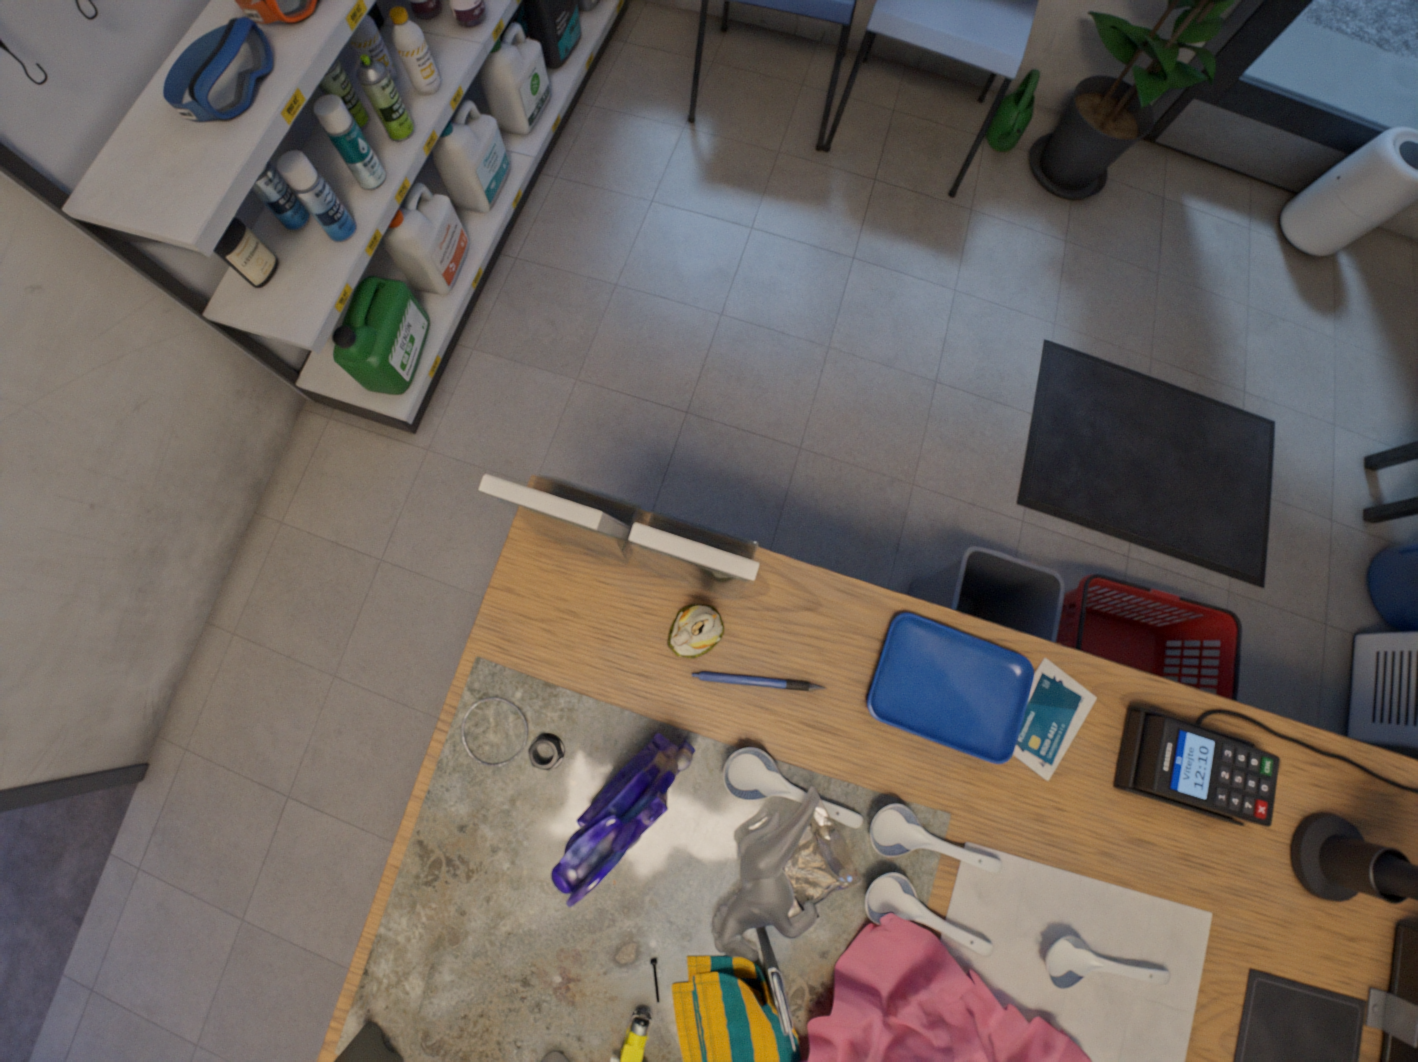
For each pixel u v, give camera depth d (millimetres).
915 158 1901
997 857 595
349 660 1536
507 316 1762
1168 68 1387
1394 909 575
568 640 649
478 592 1578
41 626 1105
